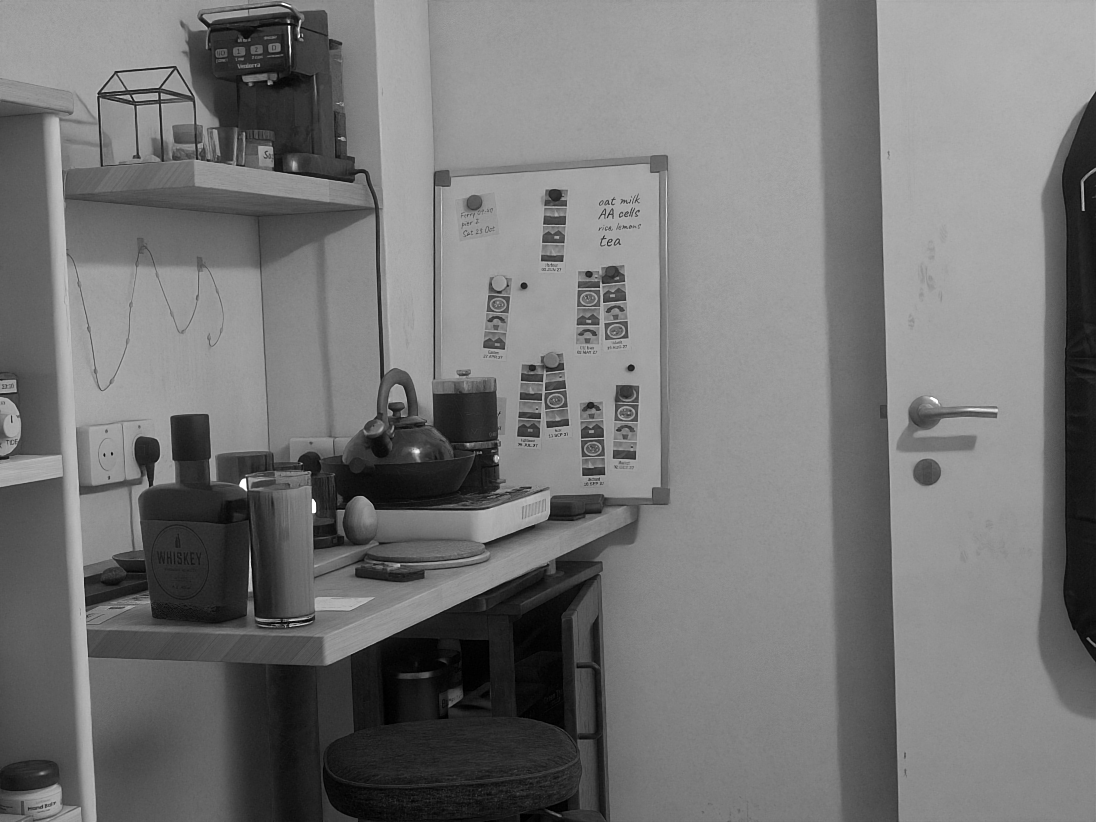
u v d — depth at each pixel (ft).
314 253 9.267
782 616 9.294
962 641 8.605
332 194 8.507
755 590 9.335
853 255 9.038
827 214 9.070
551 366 9.452
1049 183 8.353
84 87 7.812
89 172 7.411
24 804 5.259
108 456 7.770
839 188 9.040
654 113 9.352
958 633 8.608
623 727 9.644
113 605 6.546
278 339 9.375
